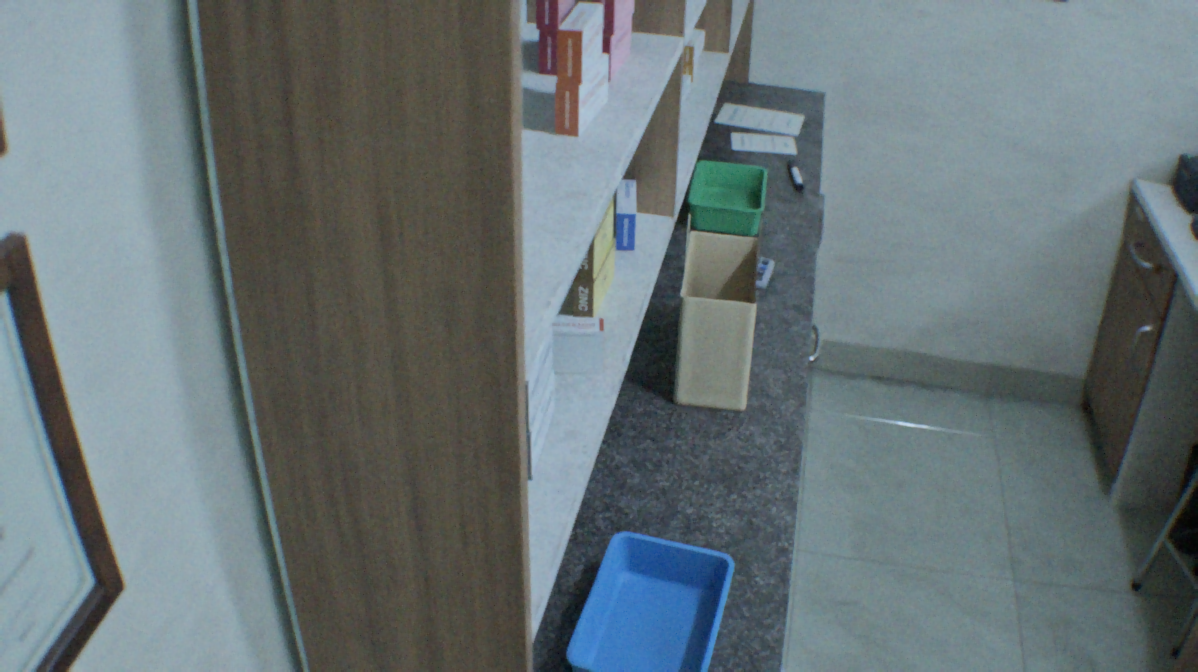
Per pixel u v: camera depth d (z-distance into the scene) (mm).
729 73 2838
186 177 641
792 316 1810
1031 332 3046
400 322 668
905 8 2679
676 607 1232
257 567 804
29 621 501
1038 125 2738
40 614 511
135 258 594
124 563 610
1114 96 2637
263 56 596
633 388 1617
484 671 819
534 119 1036
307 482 760
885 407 3098
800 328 1777
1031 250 2921
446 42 568
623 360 1125
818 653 2292
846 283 3116
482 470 713
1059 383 3093
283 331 694
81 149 524
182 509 680
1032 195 2840
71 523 541
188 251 656
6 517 479
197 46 602
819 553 2570
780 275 1931
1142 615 2348
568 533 915
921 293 3073
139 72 569
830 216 3024
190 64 624
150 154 595
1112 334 2827
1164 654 2231
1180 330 2413
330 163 622
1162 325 2422
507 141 589
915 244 3003
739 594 1257
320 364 701
